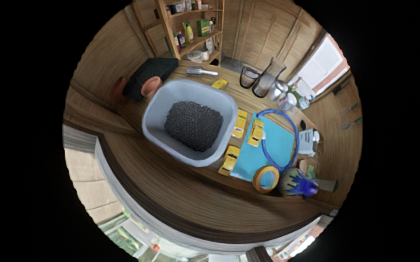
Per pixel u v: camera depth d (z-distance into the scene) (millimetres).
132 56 321
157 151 396
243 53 1343
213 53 1078
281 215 142
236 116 238
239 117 314
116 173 68
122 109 379
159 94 265
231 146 305
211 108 344
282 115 349
